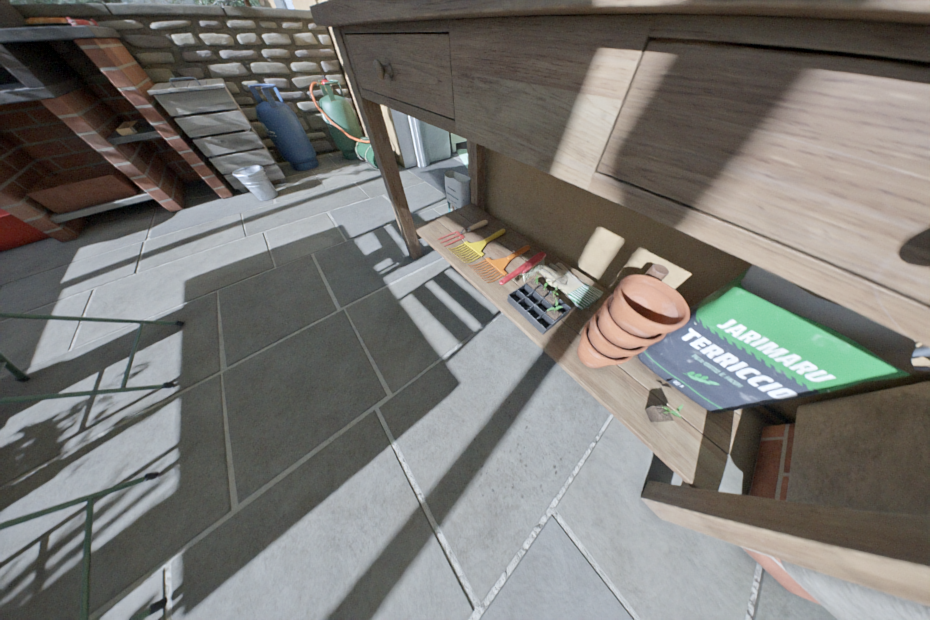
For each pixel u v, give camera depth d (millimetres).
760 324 384
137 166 1186
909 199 117
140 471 552
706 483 466
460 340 857
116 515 494
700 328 466
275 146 1695
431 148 1979
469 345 845
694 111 165
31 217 1023
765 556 464
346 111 1774
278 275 1042
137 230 1233
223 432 624
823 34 112
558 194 894
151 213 1355
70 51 1070
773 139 144
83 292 928
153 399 666
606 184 243
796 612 444
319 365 769
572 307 774
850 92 115
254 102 1644
